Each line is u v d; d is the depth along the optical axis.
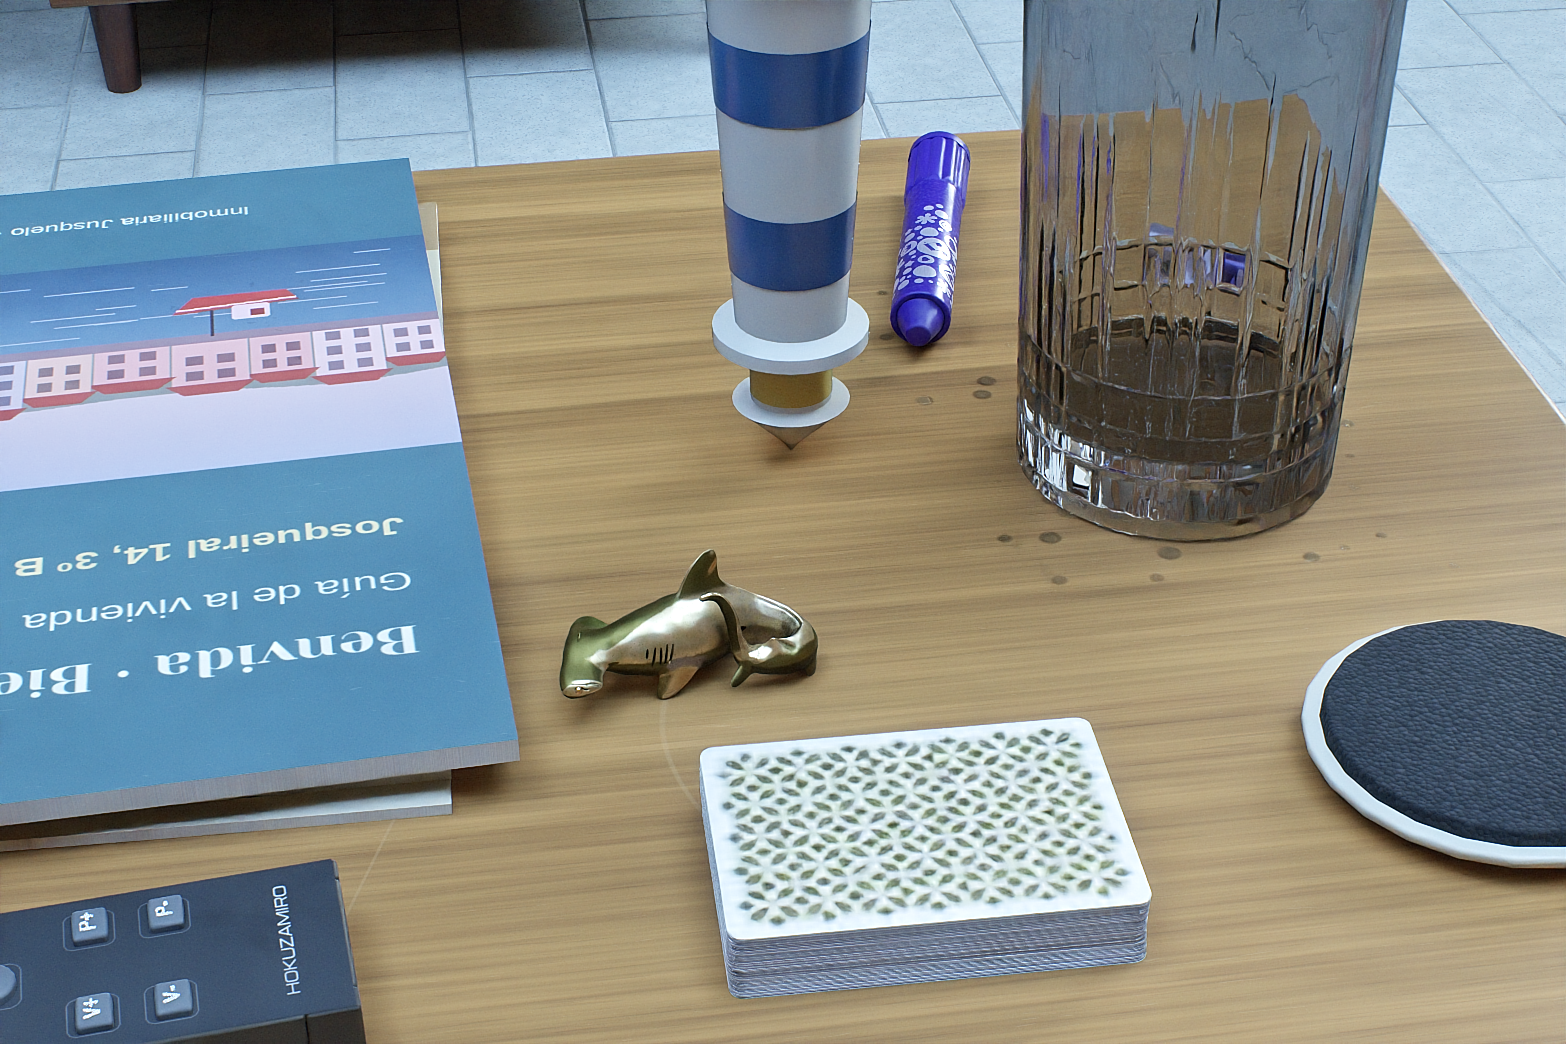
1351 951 0.536
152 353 0.718
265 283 0.753
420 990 0.528
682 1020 0.520
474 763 0.572
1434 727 0.581
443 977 0.531
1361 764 0.570
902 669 0.620
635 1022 0.520
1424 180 1.808
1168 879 0.556
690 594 0.607
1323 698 0.594
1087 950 0.531
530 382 0.737
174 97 1.941
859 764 0.563
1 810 0.553
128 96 1.943
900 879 0.531
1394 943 0.538
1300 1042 0.514
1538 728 0.580
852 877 0.532
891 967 0.527
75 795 0.555
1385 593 0.646
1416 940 0.539
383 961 0.535
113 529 0.643
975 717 0.604
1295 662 0.622
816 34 0.618
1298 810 0.575
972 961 0.529
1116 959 0.533
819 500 0.684
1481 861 0.551
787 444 0.702
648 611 0.606
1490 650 0.606
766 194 0.644
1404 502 0.682
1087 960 0.532
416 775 0.579
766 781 0.559
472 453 0.705
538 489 0.689
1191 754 0.592
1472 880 0.555
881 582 0.652
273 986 0.505
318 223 0.786
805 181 0.641
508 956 0.536
